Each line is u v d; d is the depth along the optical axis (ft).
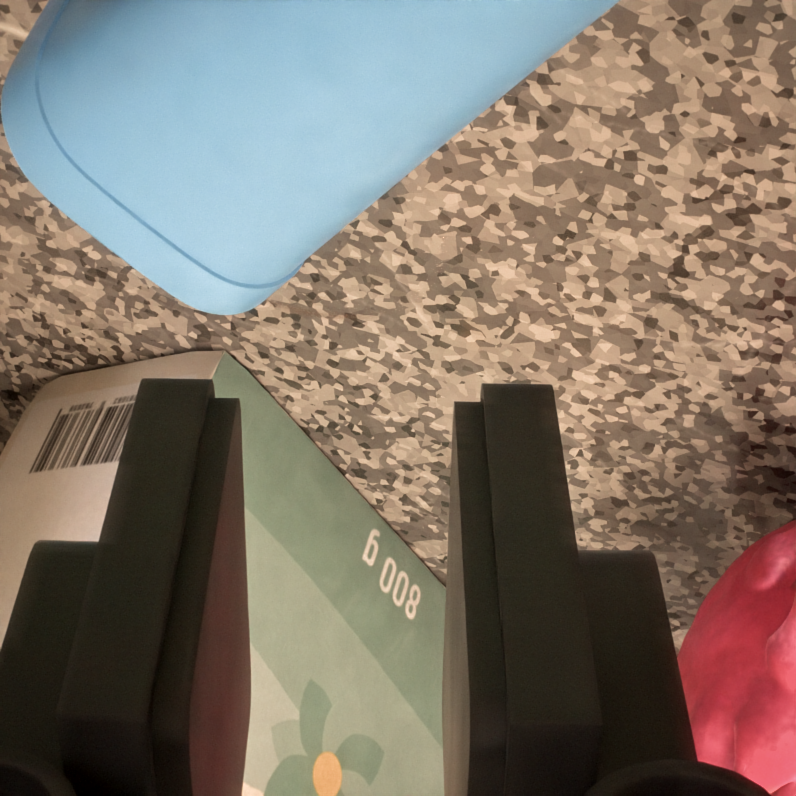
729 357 1.208
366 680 1.462
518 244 1.176
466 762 0.317
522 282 1.208
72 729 0.299
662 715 0.340
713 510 1.365
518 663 0.313
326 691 1.415
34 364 1.480
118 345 1.418
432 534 1.517
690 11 0.968
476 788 0.311
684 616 1.510
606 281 1.181
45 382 1.498
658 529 1.410
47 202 1.287
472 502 0.366
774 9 0.948
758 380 1.219
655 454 1.327
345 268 1.251
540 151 1.098
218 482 0.371
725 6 0.958
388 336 1.303
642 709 0.341
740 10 0.957
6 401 1.545
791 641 1.111
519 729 0.298
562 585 0.334
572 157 1.094
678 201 1.098
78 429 1.402
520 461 0.373
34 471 1.397
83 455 1.372
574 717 0.299
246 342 1.362
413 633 1.528
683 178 1.080
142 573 0.334
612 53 1.012
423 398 1.355
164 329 1.380
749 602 1.181
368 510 1.498
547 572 0.338
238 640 0.413
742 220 1.094
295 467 1.421
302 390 1.394
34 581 0.375
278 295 1.300
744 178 1.064
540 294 1.213
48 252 1.339
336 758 1.414
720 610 1.206
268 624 1.366
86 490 1.338
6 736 0.330
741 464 1.305
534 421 0.388
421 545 1.538
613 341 1.231
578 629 0.322
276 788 1.346
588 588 0.377
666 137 1.055
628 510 1.400
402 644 1.512
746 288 1.145
